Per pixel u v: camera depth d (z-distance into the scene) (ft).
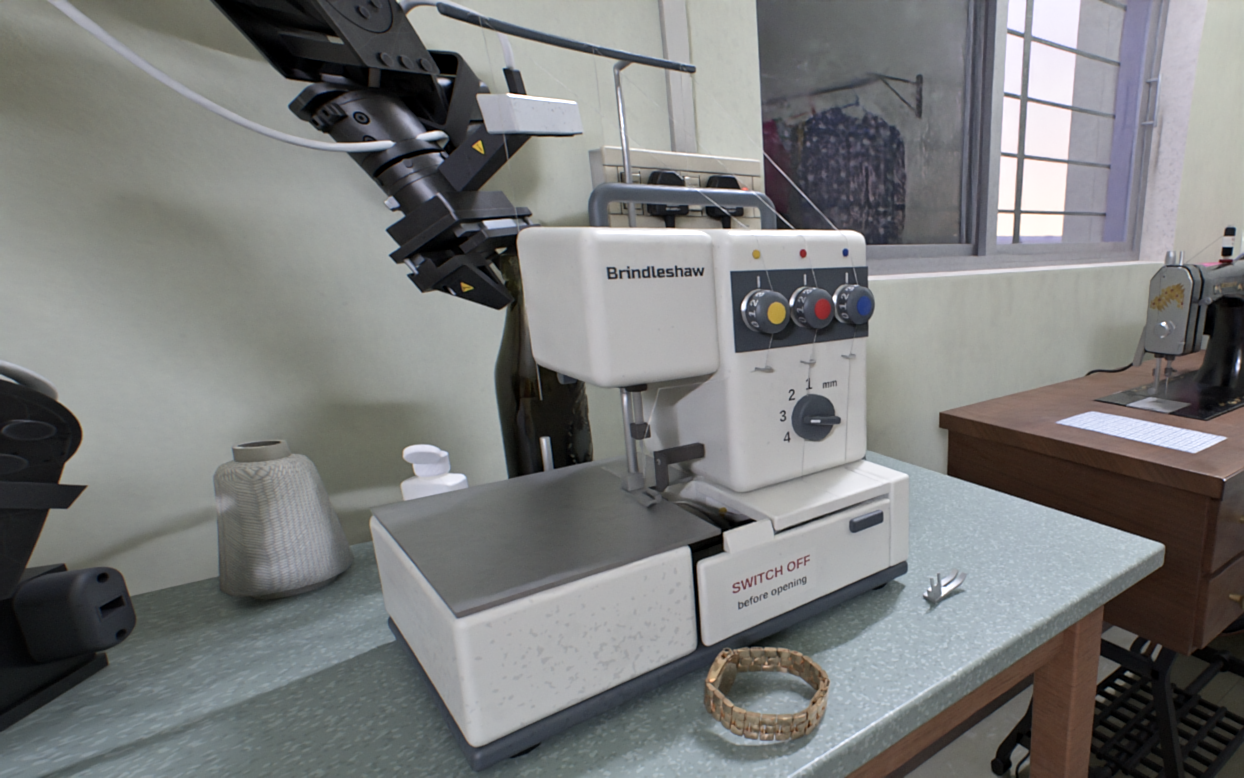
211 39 2.003
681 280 1.442
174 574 2.121
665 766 1.227
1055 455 3.096
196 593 1.890
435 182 1.942
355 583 1.882
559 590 1.213
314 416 2.189
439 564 1.272
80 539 2.037
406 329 2.285
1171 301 3.529
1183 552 2.775
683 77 2.687
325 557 1.840
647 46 2.621
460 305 2.368
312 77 1.964
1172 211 5.721
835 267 1.662
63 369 1.966
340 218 2.146
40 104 1.913
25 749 1.455
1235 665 5.145
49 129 1.918
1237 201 6.423
